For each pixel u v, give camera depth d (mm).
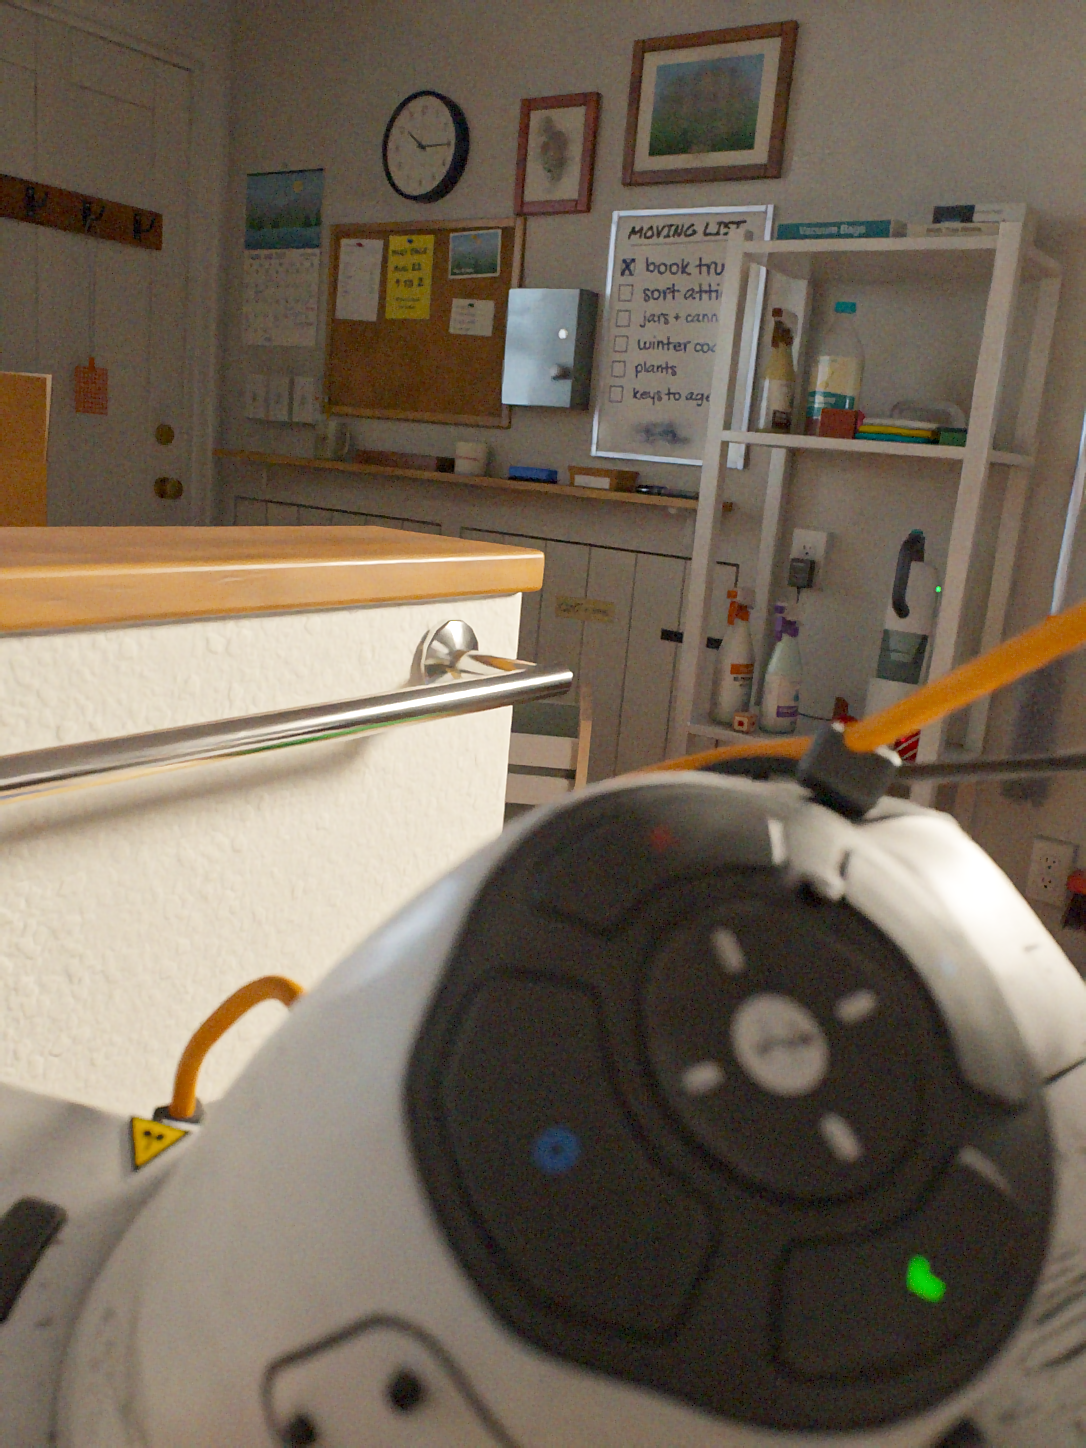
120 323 3116
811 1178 116
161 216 3123
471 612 620
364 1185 117
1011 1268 121
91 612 424
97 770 372
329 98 3037
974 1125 126
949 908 185
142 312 3162
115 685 452
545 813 139
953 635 2008
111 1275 195
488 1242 112
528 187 2726
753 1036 125
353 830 578
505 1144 113
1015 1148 128
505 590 620
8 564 402
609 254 2636
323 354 3160
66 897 453
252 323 3283
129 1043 491
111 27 2913
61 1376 199
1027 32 2127
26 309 2904
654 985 123
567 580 2826
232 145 3247
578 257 2693
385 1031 123
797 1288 110
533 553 635
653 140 2539
